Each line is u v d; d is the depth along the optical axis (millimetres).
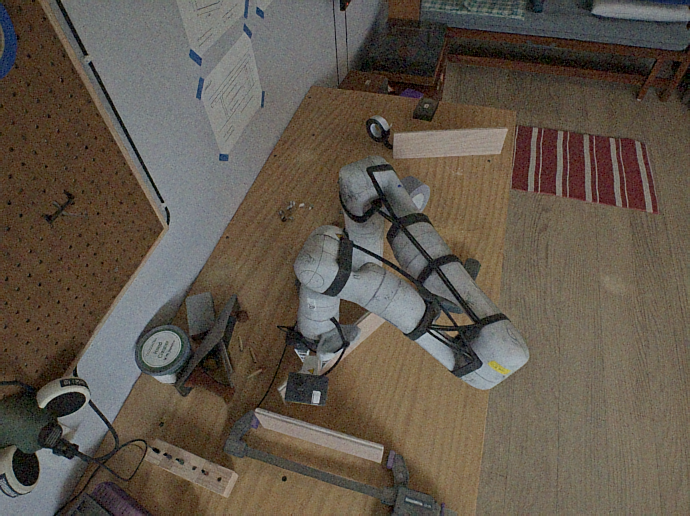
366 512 795
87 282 747
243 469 851
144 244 874
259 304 1078
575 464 1596
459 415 891
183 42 895
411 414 898
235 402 933
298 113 1549
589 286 2053
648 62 3188
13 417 612
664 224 2254
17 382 623
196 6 907
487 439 1669
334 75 1908
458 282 721
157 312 1005
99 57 701
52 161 632
